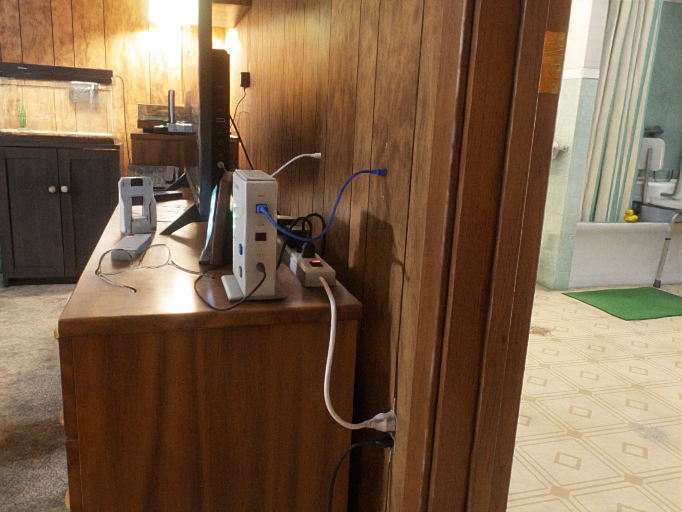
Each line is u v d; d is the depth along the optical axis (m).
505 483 0.810
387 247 0.903
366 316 1.006
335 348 0.899
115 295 0.867
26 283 2.864
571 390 1.987
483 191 0.691
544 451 1.597
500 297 0.721
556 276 3.237
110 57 3.021
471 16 0.650
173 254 1.142
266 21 1.905
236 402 0.871
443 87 0.697
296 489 0.937
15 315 2.440
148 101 3.124
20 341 2.170
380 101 0.919
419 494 0.790
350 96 1.066
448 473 0.776
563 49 0.679
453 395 0.748
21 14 2.861
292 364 0.883
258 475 0.911
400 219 0.851
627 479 1.485
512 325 0.750
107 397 0.811
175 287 0.923
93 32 2.972
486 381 0.745
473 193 0.688
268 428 0.897
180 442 0.859
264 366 0.871
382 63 0.907
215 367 0.848
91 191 2.817
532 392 1.957
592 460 1.564
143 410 0.831
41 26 2.898
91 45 2.983
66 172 2.758
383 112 0.907
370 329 0.987
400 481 0.872
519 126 0.673
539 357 2.266
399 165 0.850
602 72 3.199
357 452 1.070
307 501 0.949
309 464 0.934
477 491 0.784
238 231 0.892
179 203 1.814
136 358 0.810
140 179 1.319
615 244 3.353
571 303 3.015
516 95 0.663
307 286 0.954
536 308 2.900
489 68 0.657
